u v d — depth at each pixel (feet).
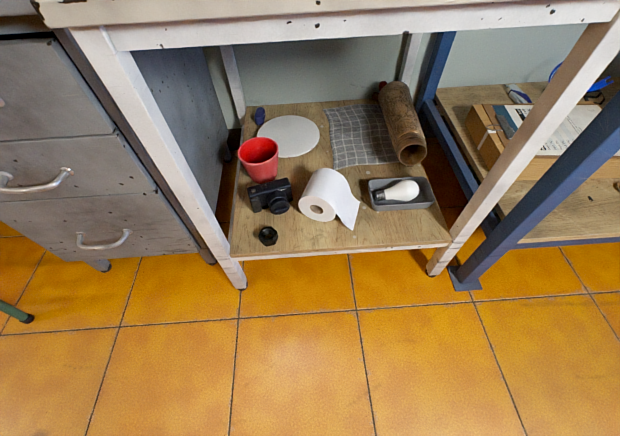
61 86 1.302
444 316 2.642
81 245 2.169
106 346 2.579
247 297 2.804
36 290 2.915
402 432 2.157
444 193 3.491
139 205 2.010
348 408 2.254
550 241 2.238
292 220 2.451
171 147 1.408
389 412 2.231
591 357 2.410
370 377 2.374
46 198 1.897
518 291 2.757
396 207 2.412
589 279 2.805
